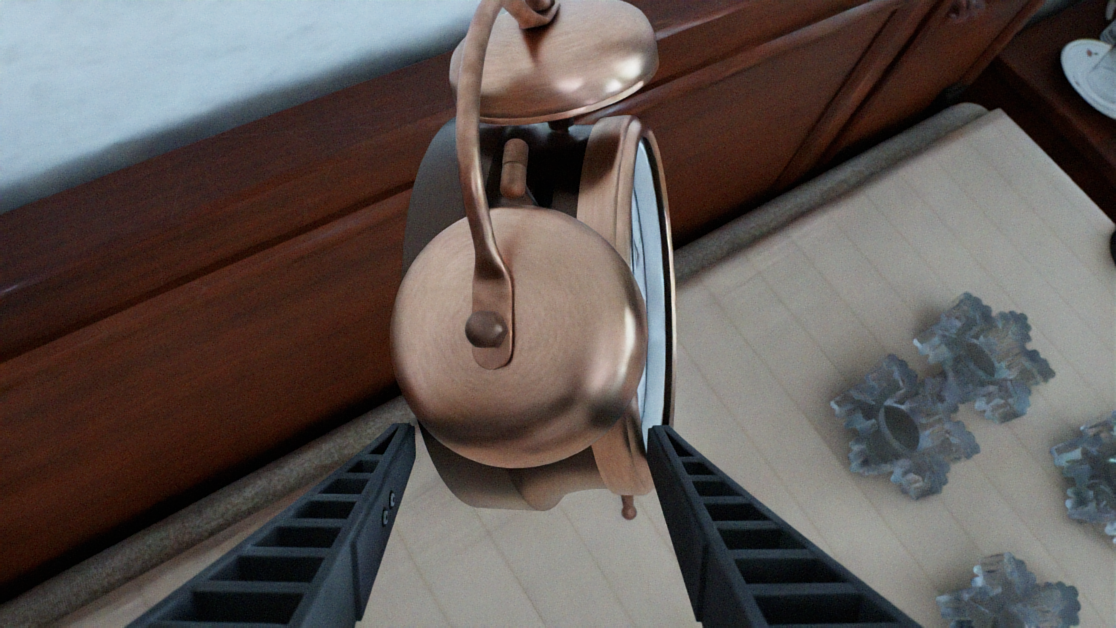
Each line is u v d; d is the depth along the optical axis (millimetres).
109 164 289
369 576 116
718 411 540
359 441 500
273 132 283
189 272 299
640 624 465
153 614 86
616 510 496
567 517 488
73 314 278
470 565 465
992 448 561
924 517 527
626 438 155
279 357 408
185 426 412
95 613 420
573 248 123
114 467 403
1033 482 553
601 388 121
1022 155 715
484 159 159
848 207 648
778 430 541
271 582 94
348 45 310
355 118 292
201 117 297
